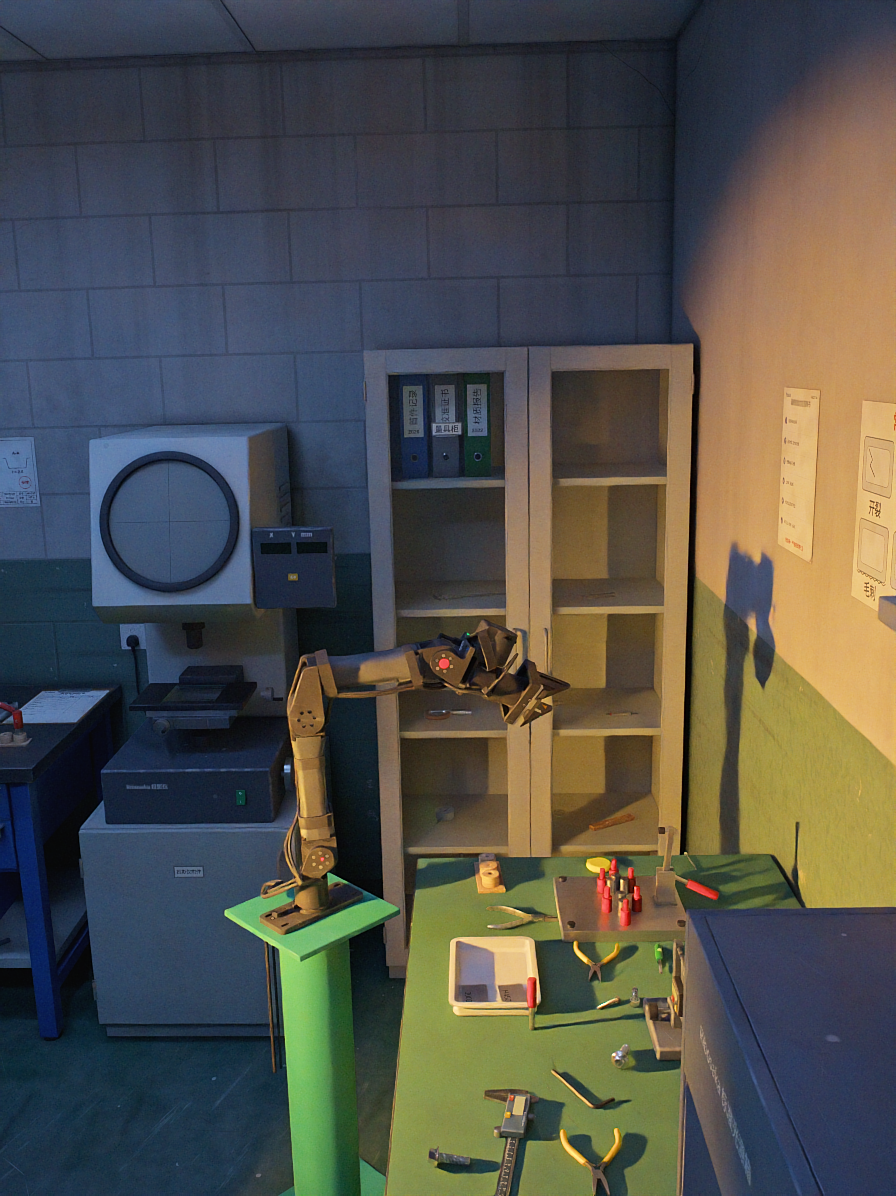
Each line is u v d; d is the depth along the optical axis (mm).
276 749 2890
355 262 3130
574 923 1852
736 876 2065
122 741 3466
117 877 2792
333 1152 2011
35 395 3234
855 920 786
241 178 3087
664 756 2981
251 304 3162
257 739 2971
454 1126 1408
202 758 2836
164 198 3103
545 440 2802
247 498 2657
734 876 2065
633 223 3088
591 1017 1635
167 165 3084
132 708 2832
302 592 2673
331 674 1836
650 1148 1359
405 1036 1600
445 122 3042
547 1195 1286
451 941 1812
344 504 3283
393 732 2984
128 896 2803
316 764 1881
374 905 1978
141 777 2768
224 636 3097
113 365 3209
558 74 3007
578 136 3041
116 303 3170
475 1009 1639
